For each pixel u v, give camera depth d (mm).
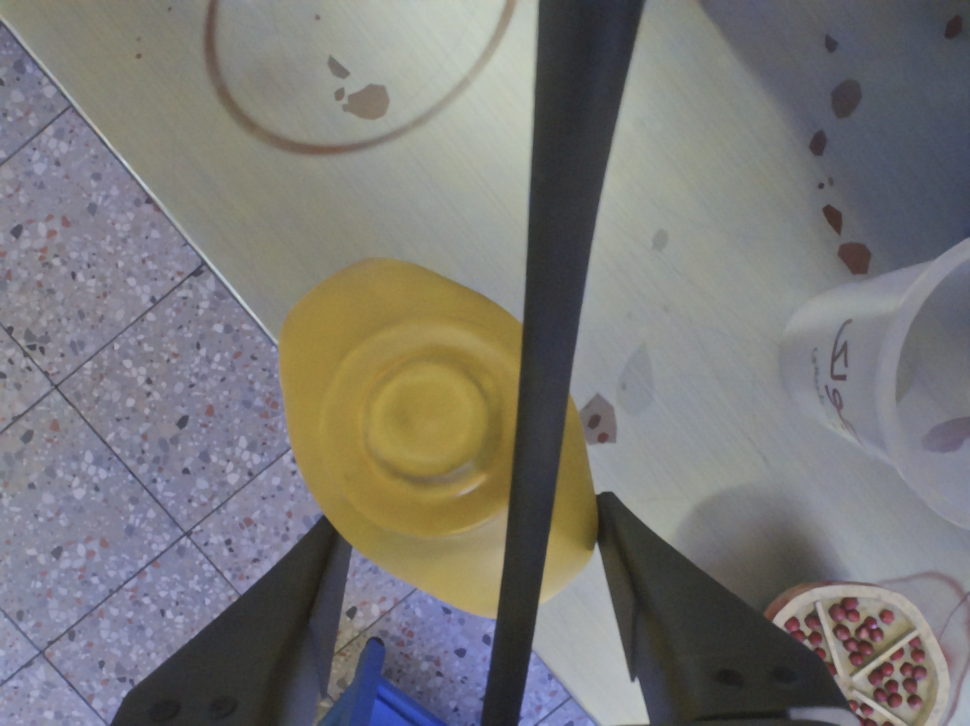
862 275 349
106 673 1274
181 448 1245
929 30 340
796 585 360
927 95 343
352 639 1286
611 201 342
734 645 133
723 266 346
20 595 1258
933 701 324
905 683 324
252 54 332
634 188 342
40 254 1212
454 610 1284
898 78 342
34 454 1239
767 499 356
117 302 1222
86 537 1253
